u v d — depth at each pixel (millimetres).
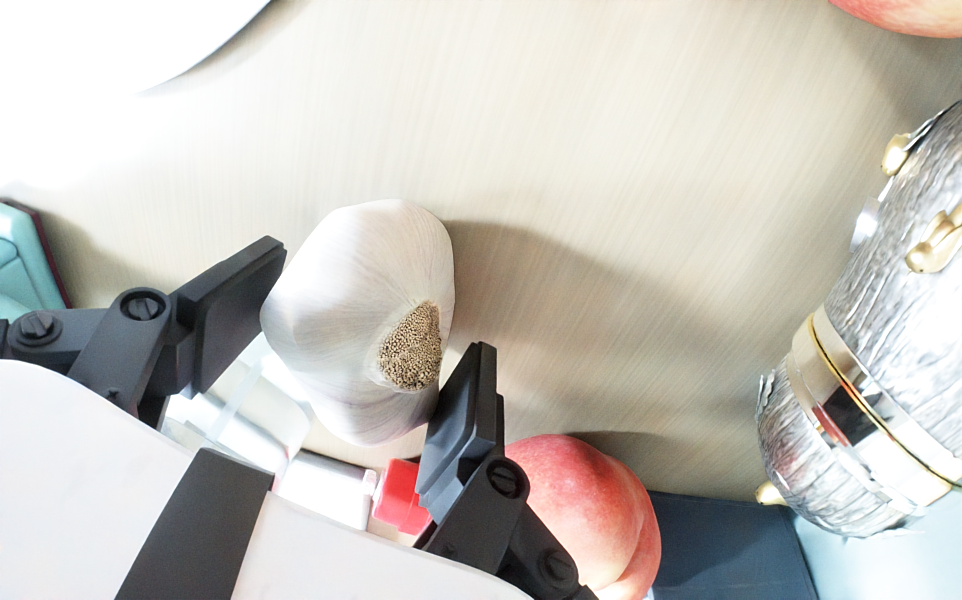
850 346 78
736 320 126
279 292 75
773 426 102
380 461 201
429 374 95
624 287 123
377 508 165
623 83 86
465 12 79
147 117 95
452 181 107
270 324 78
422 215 95
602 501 117
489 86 90
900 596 113
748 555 176
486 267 123
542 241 116
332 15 80
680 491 202
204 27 75
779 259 110
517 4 77
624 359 141
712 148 93
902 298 63
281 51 85
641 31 77
